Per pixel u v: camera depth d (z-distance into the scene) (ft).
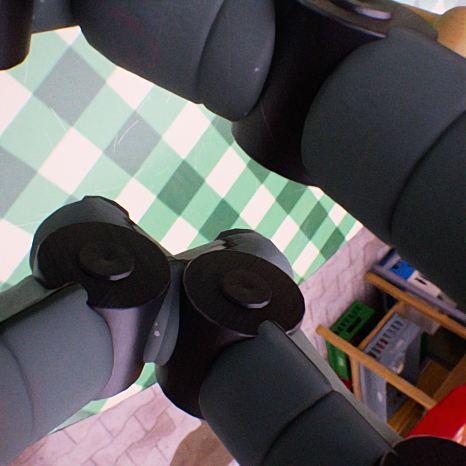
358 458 0.216
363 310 10.681
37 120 0.630
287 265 0.303
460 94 0.165
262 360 0.241
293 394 0.232
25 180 0.651
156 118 0.745
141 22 0.207
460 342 12.876
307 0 0.187
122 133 0.718
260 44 0.196
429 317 10.087
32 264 0.284
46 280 0.239
